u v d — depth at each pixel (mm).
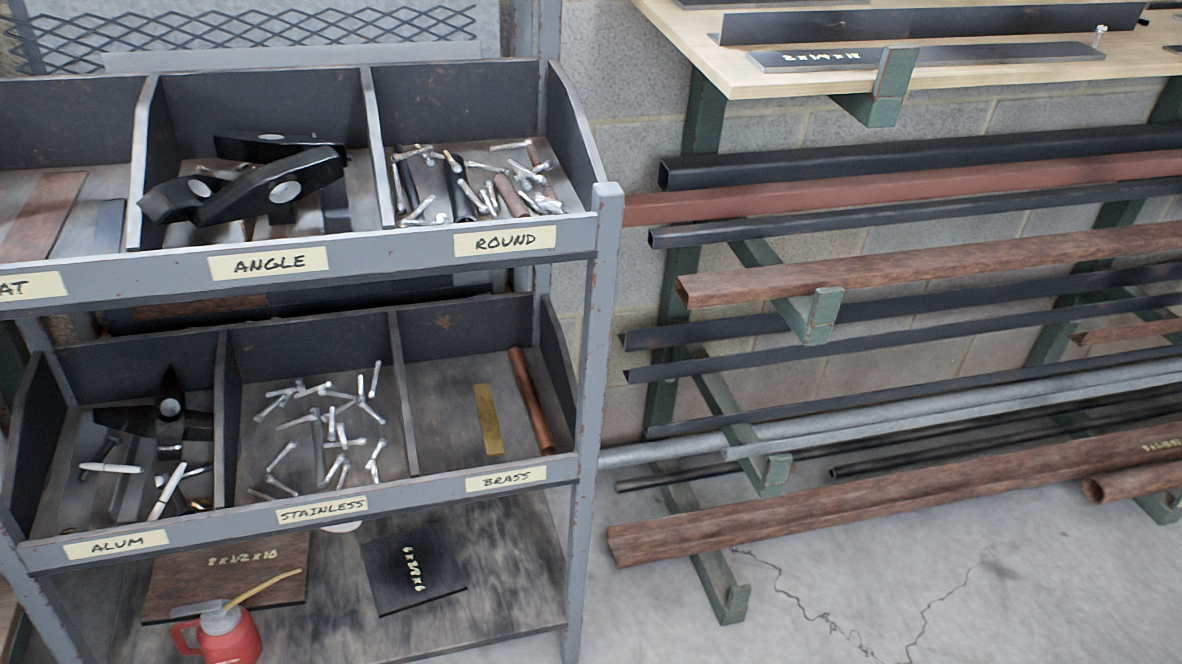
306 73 1003
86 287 782
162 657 1283
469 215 912
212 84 981
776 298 1141
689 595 1591
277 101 1014
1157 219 1922
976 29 1038
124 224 902
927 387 1482
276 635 1324
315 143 926
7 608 1160
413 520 1521
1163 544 1763
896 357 1973
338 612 1363
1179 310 2176
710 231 1233
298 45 1154
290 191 881
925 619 1581
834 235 1675
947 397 1960
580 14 1253
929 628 1566
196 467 1108
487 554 1471
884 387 2033
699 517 1658
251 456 1148
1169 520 1795
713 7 1066
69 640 1075
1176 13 1189
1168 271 1831
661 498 1779
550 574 1446
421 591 1393
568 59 1292
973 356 2054
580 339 1663
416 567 1430
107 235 872
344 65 1015
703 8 1063
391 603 1371
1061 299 1982
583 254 918
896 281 1185
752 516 1686
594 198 896
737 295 1117
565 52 1284
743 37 957
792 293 1143
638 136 1410
